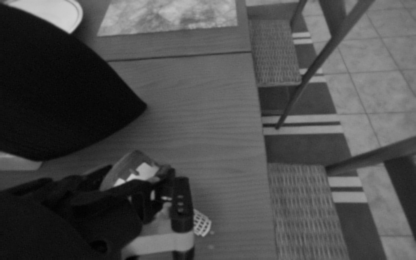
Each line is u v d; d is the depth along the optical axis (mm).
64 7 439
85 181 143
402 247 776
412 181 302
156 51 362
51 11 451
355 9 419
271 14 1534
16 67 154
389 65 1198
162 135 278
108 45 385
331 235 440
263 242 205
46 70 168
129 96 258
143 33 392
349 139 1006
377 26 1363
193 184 241
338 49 1301
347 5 1500
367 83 1154
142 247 78
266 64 699
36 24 148
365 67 1209
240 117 279
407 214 308
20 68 156
